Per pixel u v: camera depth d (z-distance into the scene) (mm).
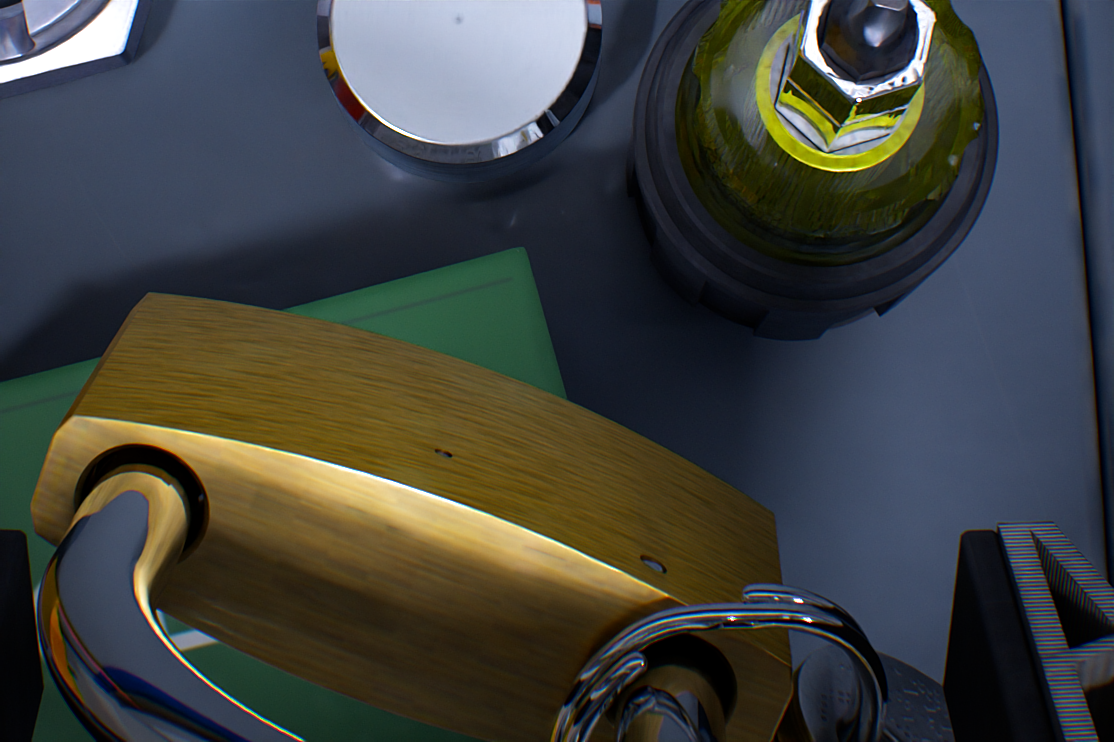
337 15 322
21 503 274
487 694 134
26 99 339
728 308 317
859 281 286
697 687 128
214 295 332
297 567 133
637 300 330
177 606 134
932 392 326
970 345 328
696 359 328
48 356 331
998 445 325
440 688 134
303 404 139
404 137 319
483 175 329
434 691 134
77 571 118
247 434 133
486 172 327
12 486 274
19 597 135
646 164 294
